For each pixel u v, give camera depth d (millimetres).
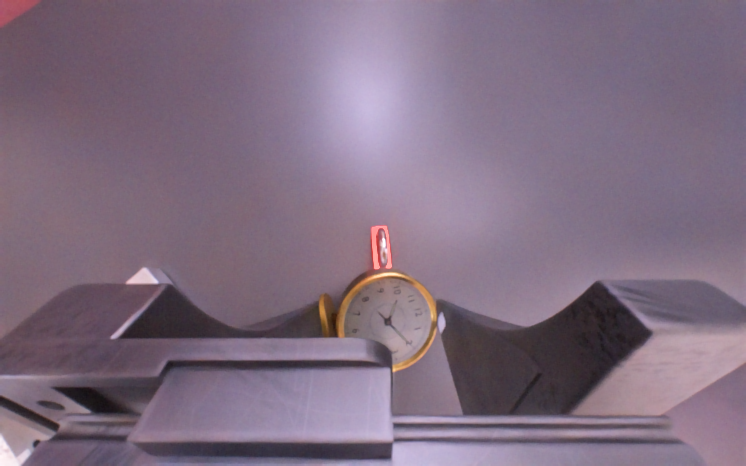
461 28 289
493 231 248
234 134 256
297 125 260
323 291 232
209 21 278
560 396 54
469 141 264
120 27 273
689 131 276
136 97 259
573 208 255
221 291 229
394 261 240
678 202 261
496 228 249
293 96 266
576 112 275
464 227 248
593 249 249
